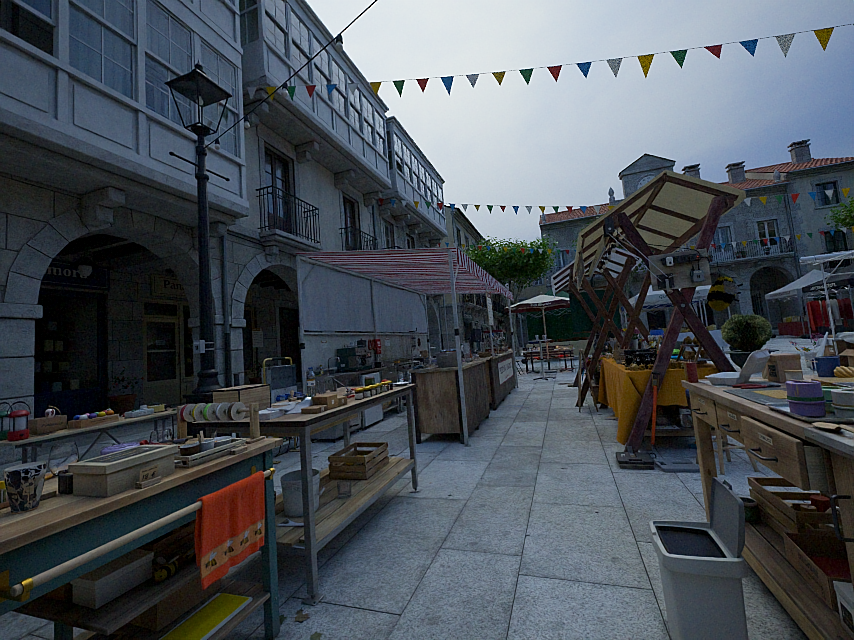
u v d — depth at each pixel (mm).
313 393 2929
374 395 2636
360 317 6757
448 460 3878
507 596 1751
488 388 6516
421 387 4678
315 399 2147
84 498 1110
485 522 2485
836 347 7713
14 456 4337
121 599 1235
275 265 9011
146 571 1337
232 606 1525
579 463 3473
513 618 1610
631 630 1495
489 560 2051
